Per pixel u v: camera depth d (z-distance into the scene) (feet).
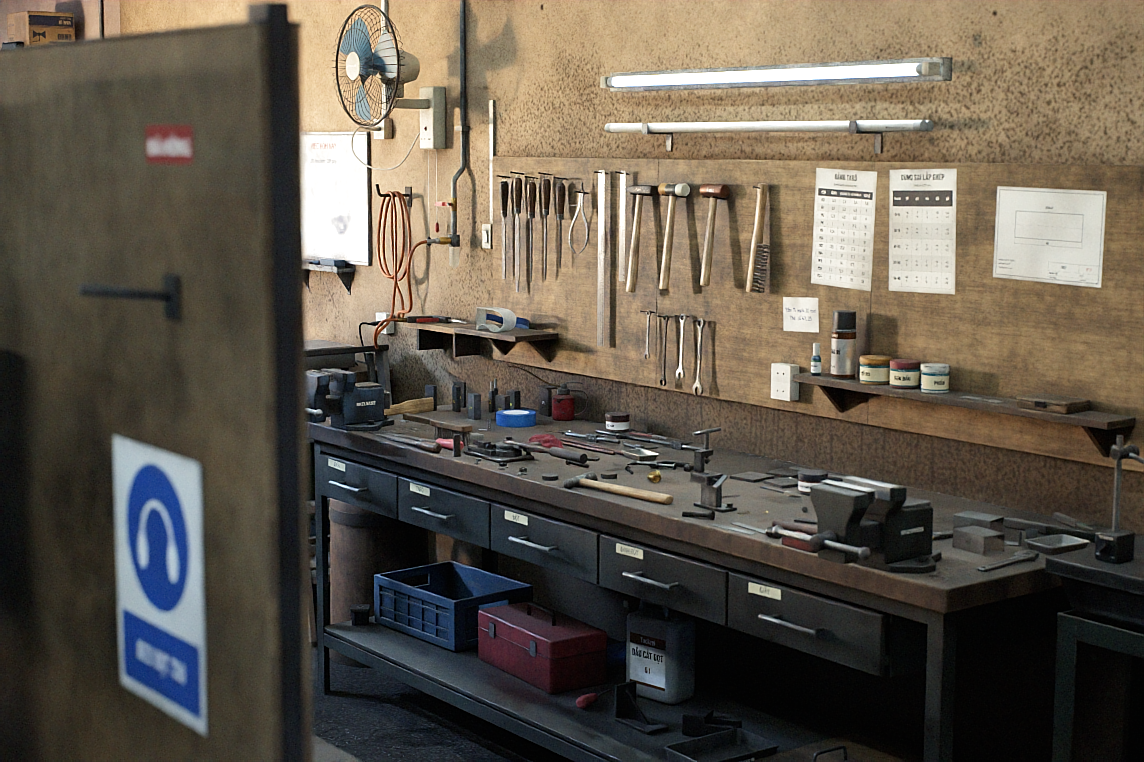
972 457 13.777
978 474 13.742
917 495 13.882
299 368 4.954
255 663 5.082
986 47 13.356
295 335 4.936
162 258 5.375
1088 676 13.060
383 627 17.774
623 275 16.764
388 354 20.710
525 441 16.325
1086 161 12.718
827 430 15.023
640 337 16.765
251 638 5.090
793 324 15.091
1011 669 13.634
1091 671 13.035
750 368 15.570
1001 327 13.310
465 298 19.313
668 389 16.496
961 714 14.076
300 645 5.055
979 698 13.913
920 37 13.865
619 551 13.639
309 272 22.084
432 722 16.983
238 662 5.172
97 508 5.951
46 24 26.758
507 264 18.429
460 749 16.231
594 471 14.845
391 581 17.562
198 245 5.167
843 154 14.623
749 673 16.065
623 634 17.521
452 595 18.399
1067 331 12.832
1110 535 11.094
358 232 20.966
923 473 14.195
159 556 5.559
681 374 16.327
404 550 18.695
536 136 18.031
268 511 4.945
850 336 14.304
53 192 6.044
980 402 13.115
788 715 15.085
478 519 15.193
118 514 5.799
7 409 6.582
